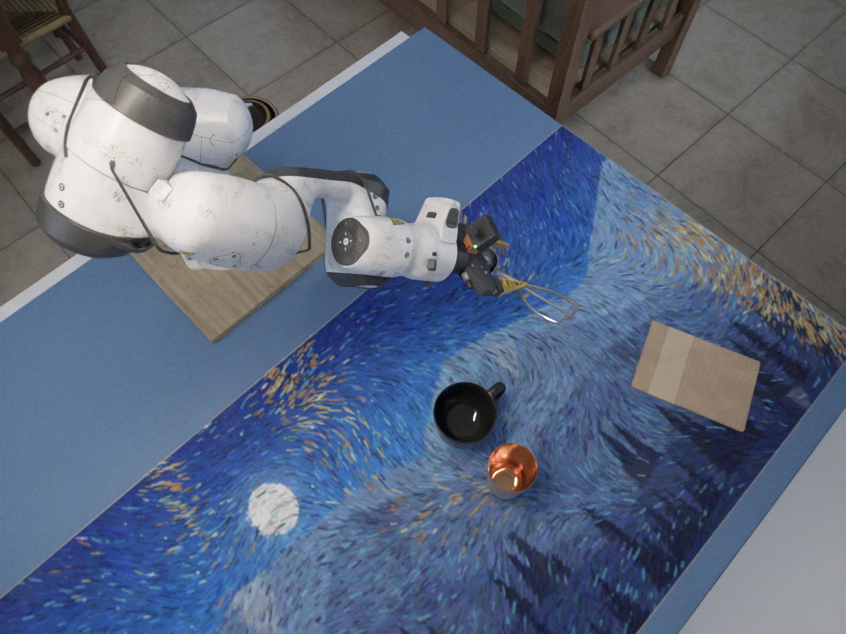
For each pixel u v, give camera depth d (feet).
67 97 2.314
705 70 8.713
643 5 7.304
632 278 4.232
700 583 3.430
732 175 7.945
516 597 3.387
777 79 8.658
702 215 7.681
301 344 4.000
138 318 4.069
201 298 4.071
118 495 3.594
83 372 3.907
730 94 8.529
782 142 8.182
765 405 3.862
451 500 3.600
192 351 3.976
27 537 3.491
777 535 3.191
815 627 2.204
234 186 2.369
